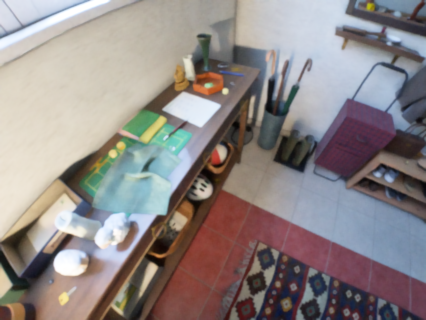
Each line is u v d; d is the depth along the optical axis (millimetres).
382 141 949
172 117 697
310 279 1040
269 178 1495
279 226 1259
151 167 556
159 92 802
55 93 426
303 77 1242
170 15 667
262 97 1563
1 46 274
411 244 1087
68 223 349
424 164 935
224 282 1070
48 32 334
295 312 942
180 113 709
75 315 331
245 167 1570
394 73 896
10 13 326
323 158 1320
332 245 1154
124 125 664
